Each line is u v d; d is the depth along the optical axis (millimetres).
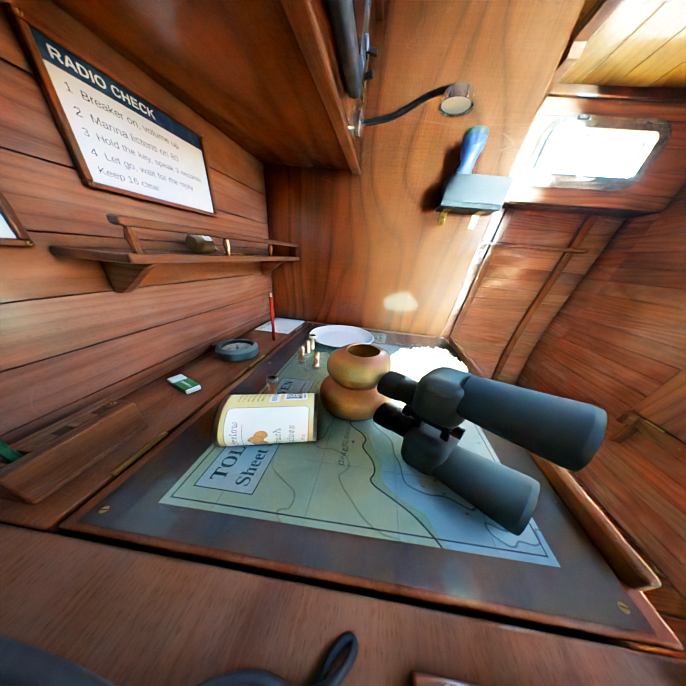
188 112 359
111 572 167
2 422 236
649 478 832
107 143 267
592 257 1230
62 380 277
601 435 139
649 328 929
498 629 158
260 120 375
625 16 589
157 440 275
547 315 1433
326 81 262
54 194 238
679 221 906
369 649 145
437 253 637
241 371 449
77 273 270
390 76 463
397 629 154
